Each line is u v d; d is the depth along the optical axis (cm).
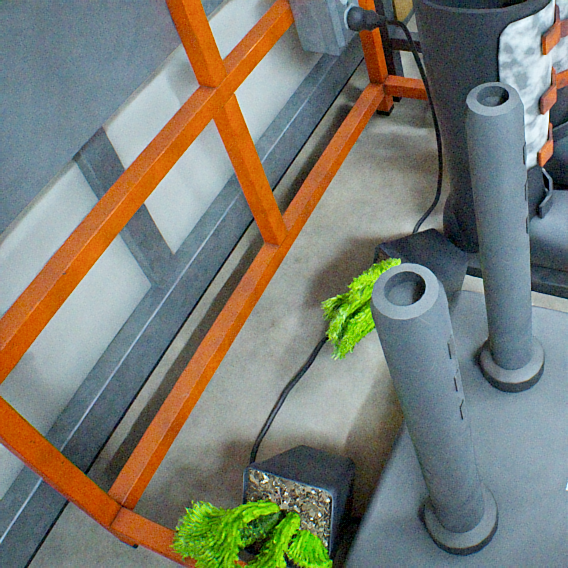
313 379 88.0
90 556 73.4
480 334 78.2
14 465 71.7
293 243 105.1
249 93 105.7
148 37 69.5
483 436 69.5
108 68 65.1
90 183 77.6
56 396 76.9
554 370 73.9
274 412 84.4
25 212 70.0
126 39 66.7
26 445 57.7
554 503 63.7
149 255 86.5
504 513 63.6
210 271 97.2
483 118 49.8
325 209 109.5
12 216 56.9
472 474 54.1
